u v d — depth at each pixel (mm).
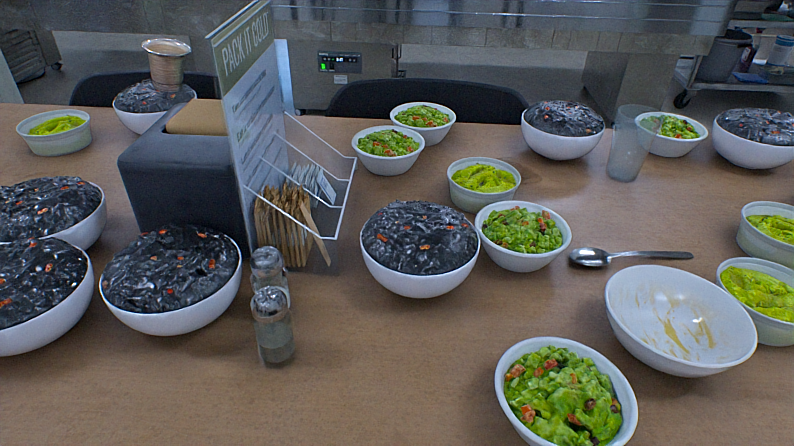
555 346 513
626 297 593
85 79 1091
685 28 2346
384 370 534
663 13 2313
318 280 647
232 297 563
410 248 570
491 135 1012
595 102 3115
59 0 2488
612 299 574
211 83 1106
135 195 617
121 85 1112
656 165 924
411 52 3872
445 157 931
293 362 540
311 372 530
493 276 661
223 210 623
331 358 546
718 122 919
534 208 718
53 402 494
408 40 2510
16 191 643
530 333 581
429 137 940
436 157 930
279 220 612
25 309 493
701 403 510
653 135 928
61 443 459
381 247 580
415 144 880
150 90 939
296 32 2517
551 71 3579
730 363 475
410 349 558
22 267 524
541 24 2371
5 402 493
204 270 532
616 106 2680
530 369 480
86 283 546
